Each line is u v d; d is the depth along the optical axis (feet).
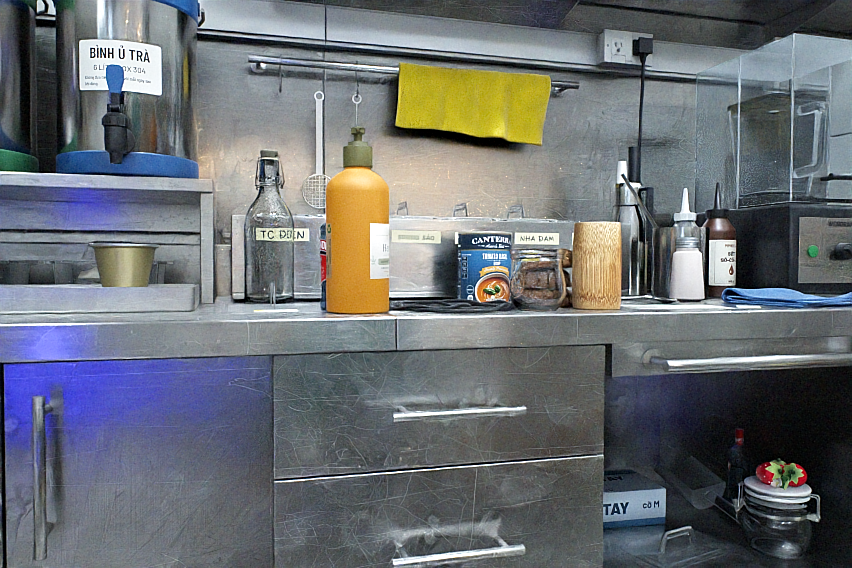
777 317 3.135
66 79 3.341
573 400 3.009
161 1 3.392
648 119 5.294
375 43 4.596
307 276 3.640
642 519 4.097
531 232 3.985
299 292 3.639
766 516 3.638
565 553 3.020
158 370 2.538
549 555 2.999
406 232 3.779
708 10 5.264
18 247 4.103
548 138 5.069
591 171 5.173
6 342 2.282
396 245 3.767
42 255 4.140
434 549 2.853
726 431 4.637
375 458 2.773
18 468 2.420
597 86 5.166
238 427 2.622
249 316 2.629
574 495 3.024
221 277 4.427
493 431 2.910
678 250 3.873
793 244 4.092
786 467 3.687
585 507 3.041
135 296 2.813
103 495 2.499
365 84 4.685
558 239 4.032
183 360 2.561
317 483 2.712
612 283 3.089
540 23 5.025
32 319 2.452
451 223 3.850
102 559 2.504
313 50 4.583
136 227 4.063
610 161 5.215
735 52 5.377
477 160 4.922
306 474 2.699
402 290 3.784
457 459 2.869
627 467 5.281
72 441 2.465
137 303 2.816
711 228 4.368
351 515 2.753
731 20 5.497
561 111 5.091
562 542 3.015
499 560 2.935
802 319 3.173
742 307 3.280
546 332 2.820
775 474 3.688
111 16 3.286
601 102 5.179
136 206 4.060
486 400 2.897
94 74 3.287
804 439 4.009
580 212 5.158
